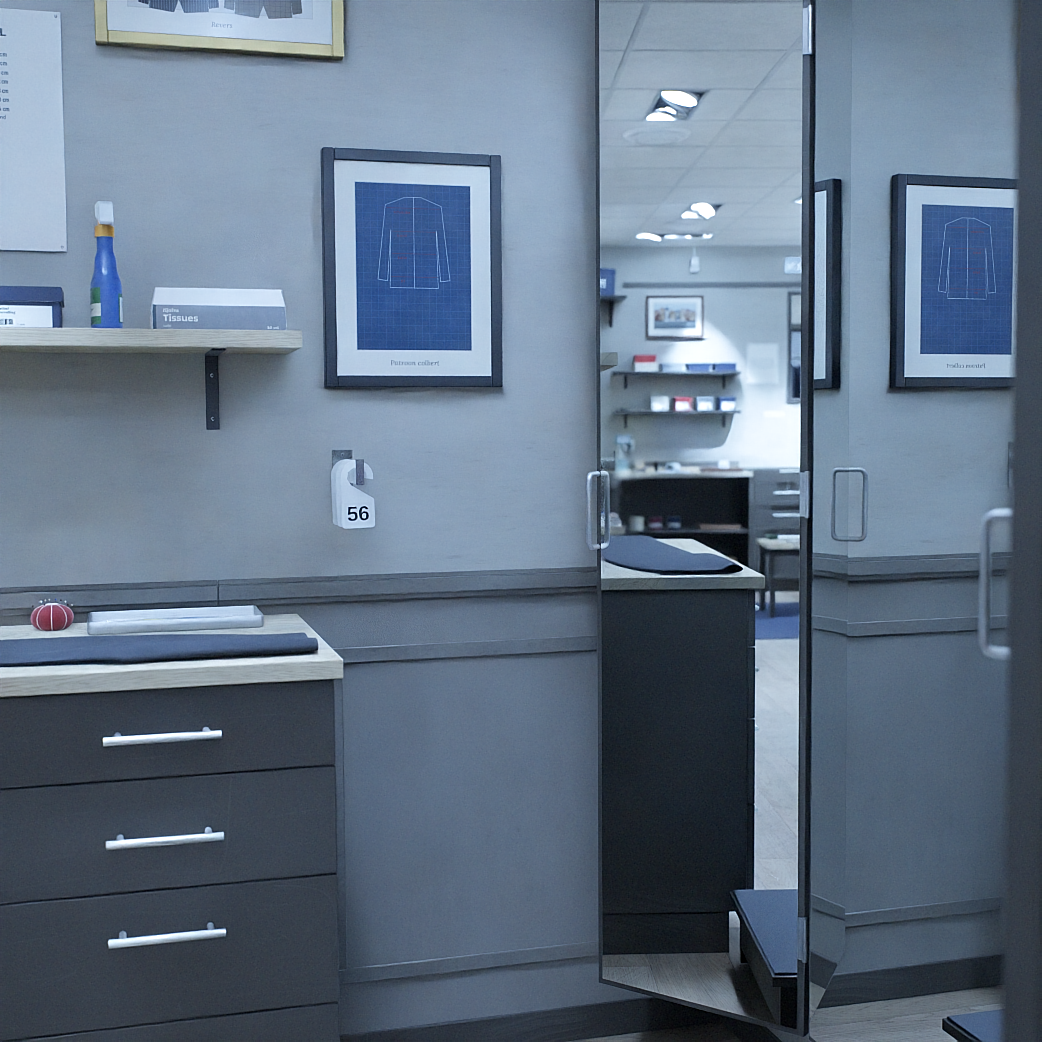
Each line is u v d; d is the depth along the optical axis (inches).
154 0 100.73
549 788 113.26
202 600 104.22
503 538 110.97
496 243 108.32
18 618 101.55
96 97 100.84
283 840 86.19
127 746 83.35
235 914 85.68
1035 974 38.53
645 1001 116.16
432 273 107.34
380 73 106.17
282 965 86.65
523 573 111.19
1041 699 38.02
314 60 104.80
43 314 94.45
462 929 112.00
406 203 106.47
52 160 100.10
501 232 108.44
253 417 105.19
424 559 109.36
